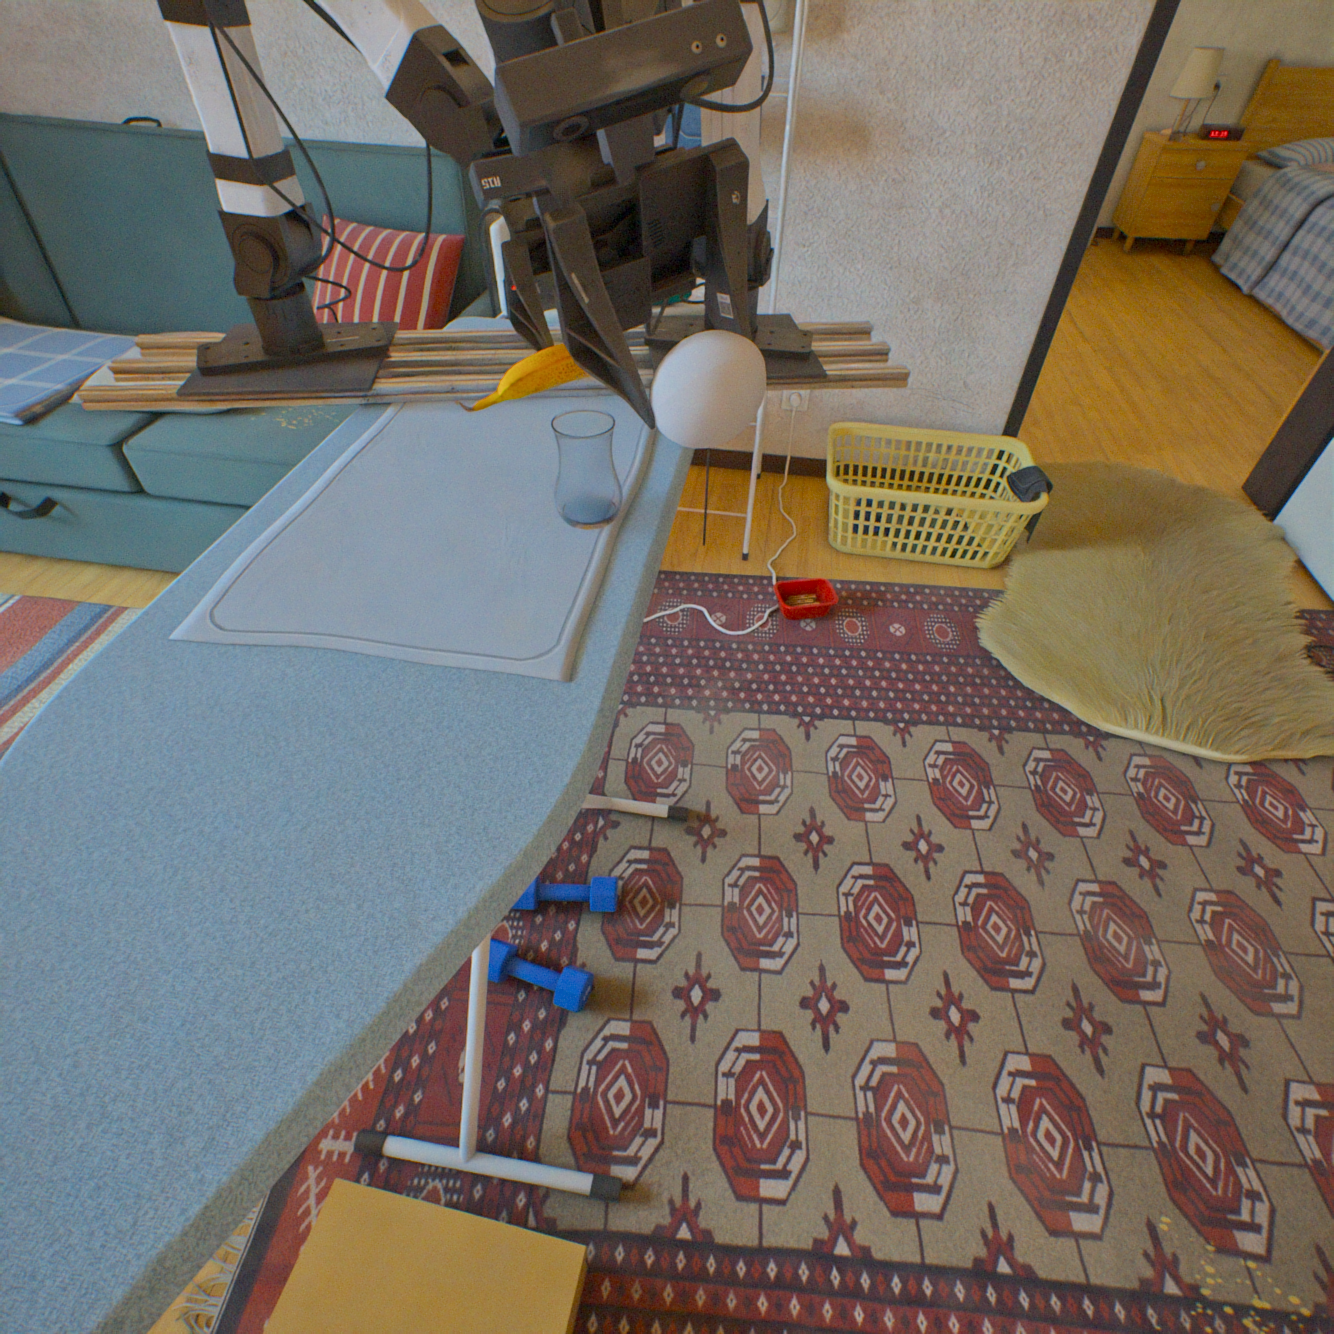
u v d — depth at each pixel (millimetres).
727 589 2000
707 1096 1114
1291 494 2241
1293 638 1839
